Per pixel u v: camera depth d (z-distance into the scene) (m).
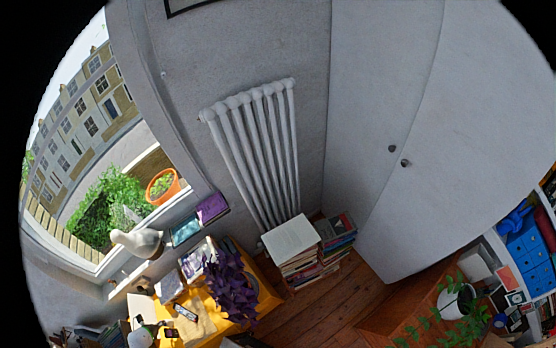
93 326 0.511
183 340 0.708
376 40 0.408
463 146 0.393
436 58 0.281
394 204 0.846
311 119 0.897
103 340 0.371
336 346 1.194
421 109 0.450
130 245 0.603
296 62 0.583
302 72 0.639
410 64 0.385
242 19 0.322
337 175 1.210
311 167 1.227
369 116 0.698
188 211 0.942
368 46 0.452
